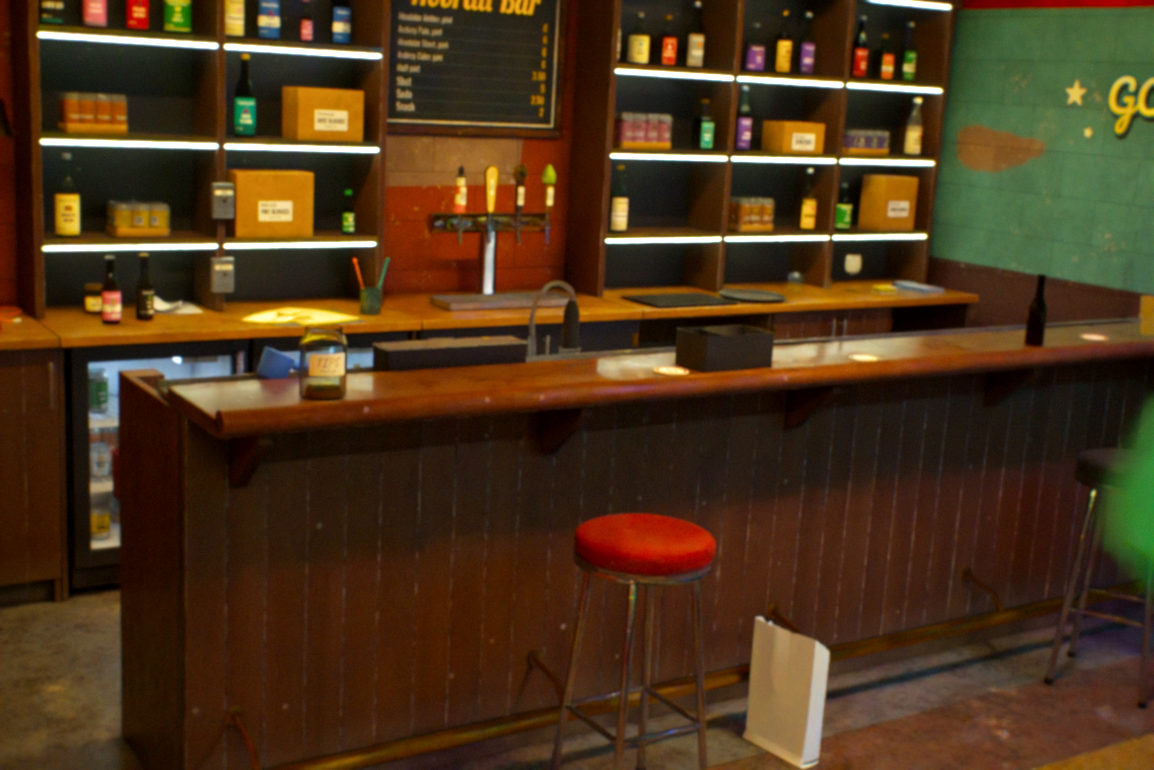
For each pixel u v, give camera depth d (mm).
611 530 3556
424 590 3749
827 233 6851
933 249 7386
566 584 3994
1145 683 4535
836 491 4484
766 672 4086
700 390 3772
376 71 5510
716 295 6489
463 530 3776
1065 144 6663
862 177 7256
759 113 6822
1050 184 6748
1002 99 6952
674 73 6192
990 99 7013
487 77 6005
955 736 4268
